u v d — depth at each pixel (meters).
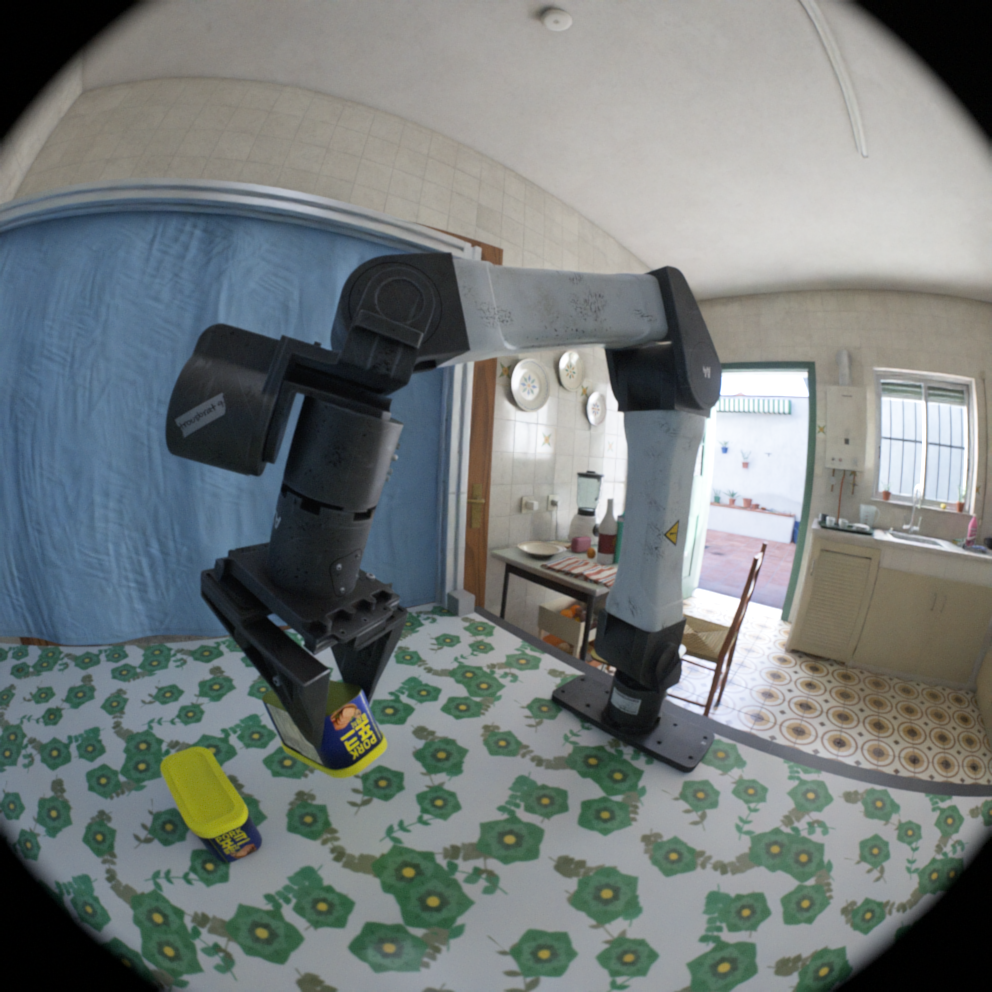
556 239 1.783
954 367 1.124
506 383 1.674
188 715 0.271
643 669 0.300
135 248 0.291
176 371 0.388
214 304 0.399
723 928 0.088
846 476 2.004
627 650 0.317
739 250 1.889
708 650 1.340
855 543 1.602
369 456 0.177
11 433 0.198
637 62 0.680
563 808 0.245
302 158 0.908
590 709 0.380
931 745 0.565
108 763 0.147
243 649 0.174
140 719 0.228
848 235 1.210
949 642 0.918
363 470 0.177
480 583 1.457
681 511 0.309
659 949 0.088
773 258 1.833
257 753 0.258
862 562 1.551
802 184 1.027
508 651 0.535
